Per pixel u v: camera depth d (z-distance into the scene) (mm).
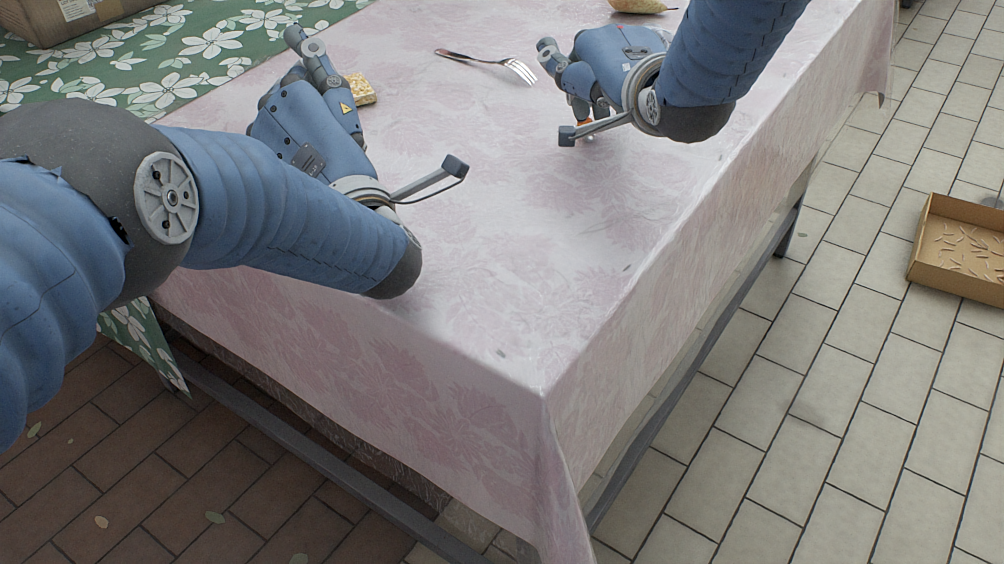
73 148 335
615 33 899
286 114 842
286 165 537
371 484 1359
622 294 819
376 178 837
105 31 1341
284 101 843
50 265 298
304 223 539
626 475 1359
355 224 621
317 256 580
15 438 292
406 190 814
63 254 305
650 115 739
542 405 730
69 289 305
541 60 966
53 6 1275
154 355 1396
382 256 678
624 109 807
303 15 1362
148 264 362
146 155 357
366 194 792
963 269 1957
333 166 819
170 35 1319
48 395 308
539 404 733
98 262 324
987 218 2054
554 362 751
